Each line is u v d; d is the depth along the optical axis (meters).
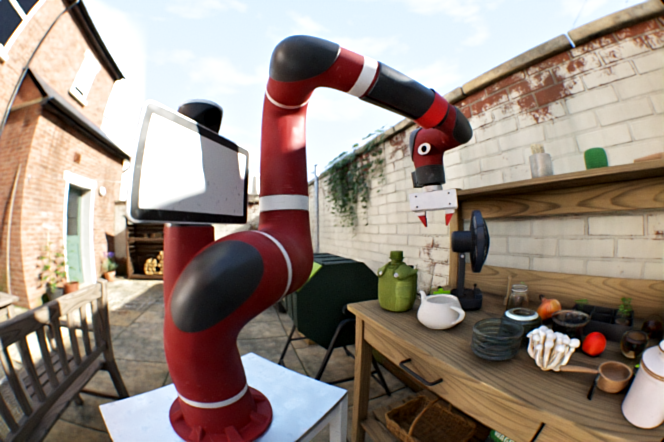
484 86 0.804
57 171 2.042
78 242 2.922
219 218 0.365
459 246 0.710
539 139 0.623
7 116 0.972
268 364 0.534
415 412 0.790
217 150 0.355
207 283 0.245
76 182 2.594
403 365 0.493
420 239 1.310
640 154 0.260
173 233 0.290
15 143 1.178
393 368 1.462
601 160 0.330
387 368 1.530
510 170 0.767
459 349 0.423
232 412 0.276
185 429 0.241
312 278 1.107
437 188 0.588
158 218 0.245
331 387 0.440
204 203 0.330
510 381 0.265
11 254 1.188
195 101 0.299
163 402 0.303
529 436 0.174
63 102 1.968
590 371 0.164
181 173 0.281
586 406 0.121
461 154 1.011
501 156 0.799
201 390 0.255
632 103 0.238
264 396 0.384
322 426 0.339
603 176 0.323
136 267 4.241
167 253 0.291
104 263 3.500
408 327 0.584
